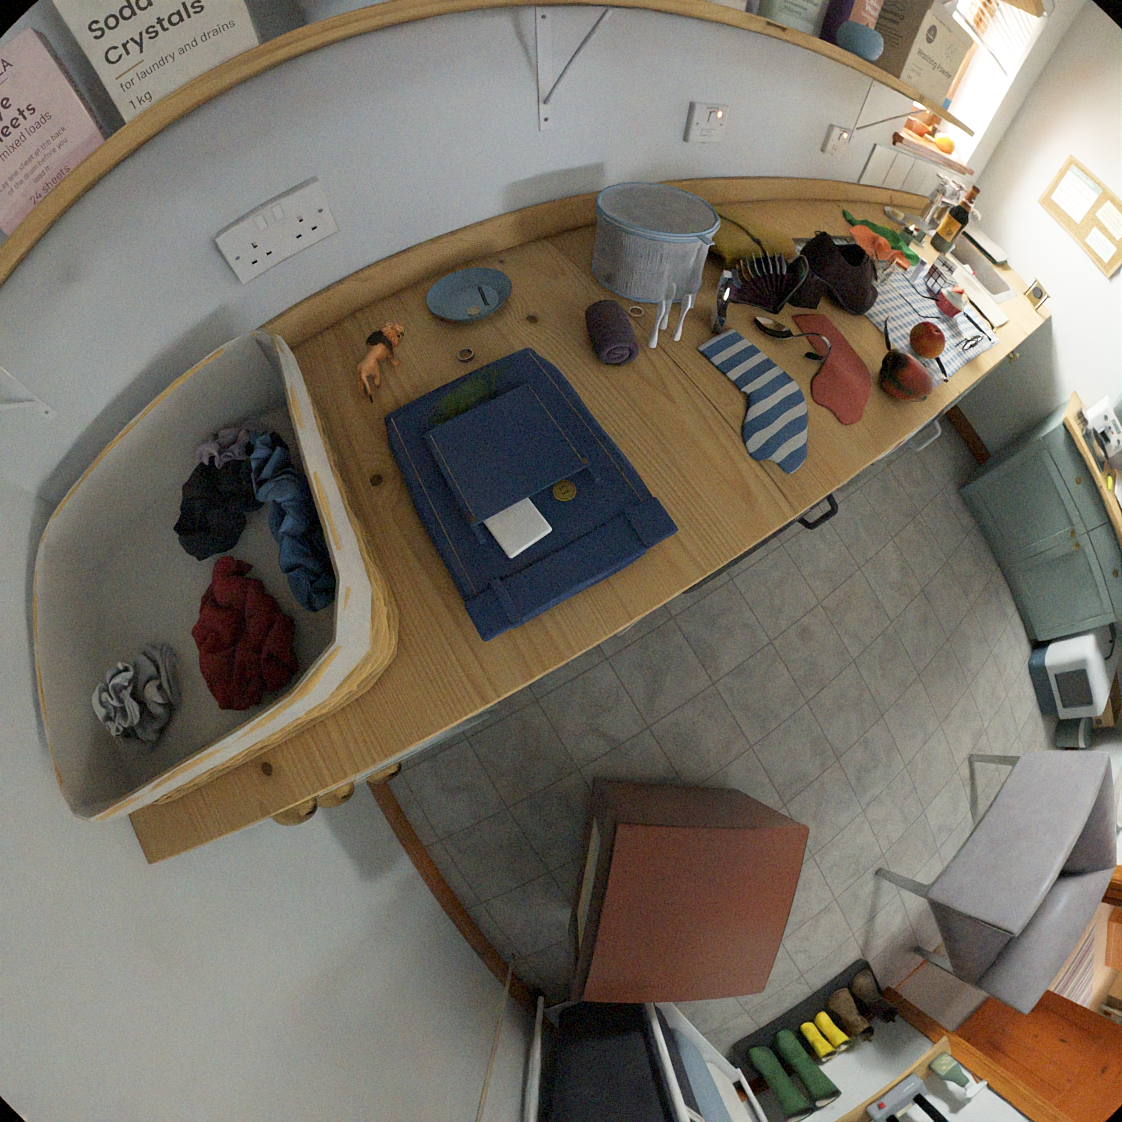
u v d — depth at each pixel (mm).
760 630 1295
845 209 687
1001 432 1311
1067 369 785
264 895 476
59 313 191
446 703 380
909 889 832
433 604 407
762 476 448
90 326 247
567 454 397
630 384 482
